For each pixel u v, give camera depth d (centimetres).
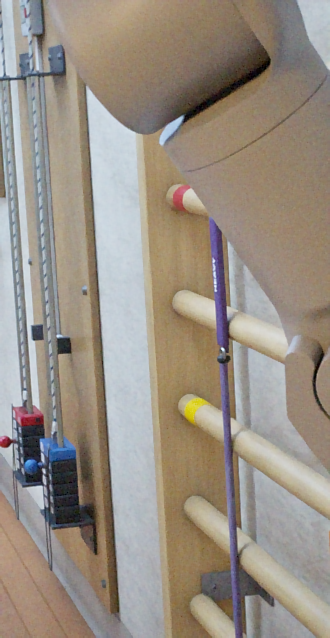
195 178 54.8
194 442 212.1
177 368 210.1
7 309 433.1
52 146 331.7
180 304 204.6
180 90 52.9
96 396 310.4
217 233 181.4
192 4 51.0
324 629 159.9
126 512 301.6
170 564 213.6
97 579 327.2
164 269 207.9
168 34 51.4
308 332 56.7
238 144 53.0
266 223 54.3
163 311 208.6
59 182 327.5
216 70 52.6
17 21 361.2
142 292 271.2
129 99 52.8
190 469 212.5
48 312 322.6
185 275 208.7
